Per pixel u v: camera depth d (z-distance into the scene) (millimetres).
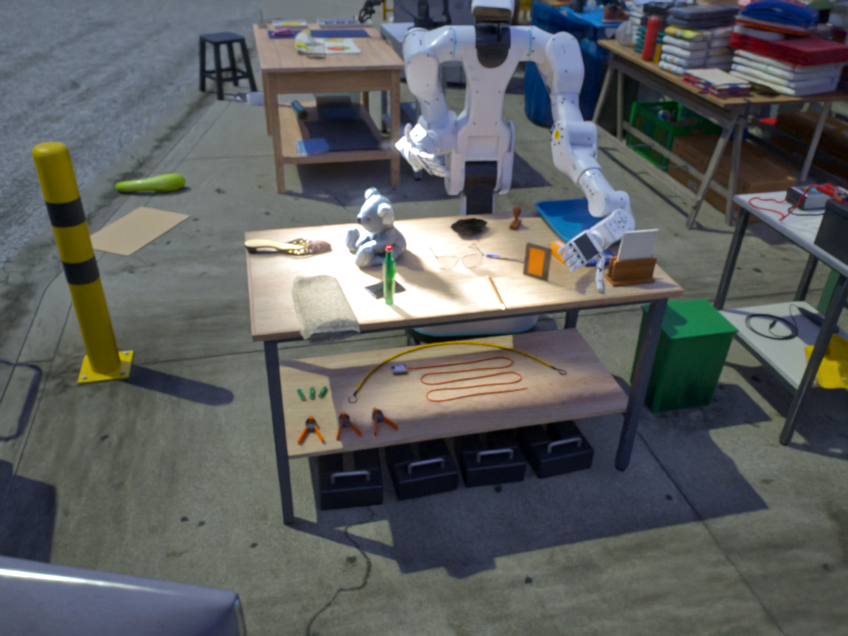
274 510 2272
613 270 2054
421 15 4827
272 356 1887
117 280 3446
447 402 2351
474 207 2583
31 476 2368
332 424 2244
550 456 2391
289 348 3026
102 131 5225
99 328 2717
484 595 2033
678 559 2160
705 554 2179
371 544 2171
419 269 2124
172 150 4947
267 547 2151
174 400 2710
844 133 4865
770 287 3576
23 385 2761
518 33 2273
